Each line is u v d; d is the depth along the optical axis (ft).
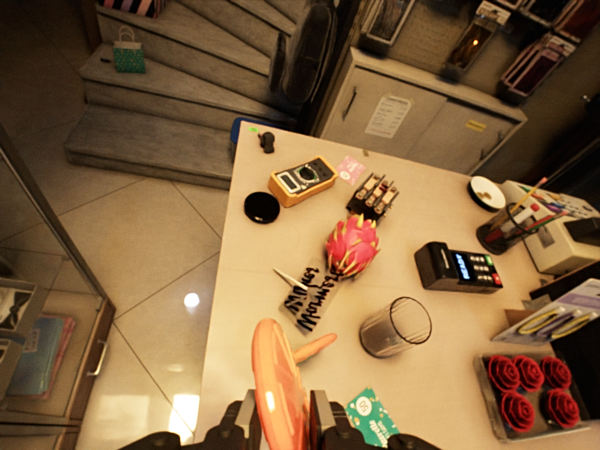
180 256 4.603
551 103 4.879
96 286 3.138
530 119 5.160
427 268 1.796
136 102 5.209
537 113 5.052
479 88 4.422
